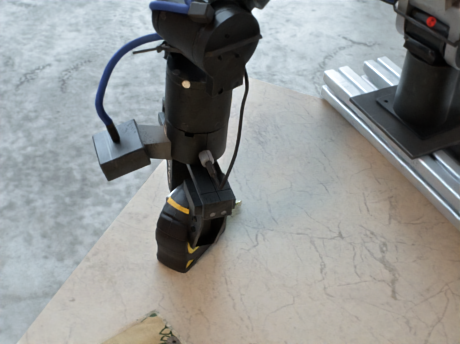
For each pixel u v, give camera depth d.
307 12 2.676
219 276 0.702
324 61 2.408
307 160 0.849
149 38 0.602
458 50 0.739
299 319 0.668
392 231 0.766
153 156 0.611
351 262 0.728
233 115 0.908
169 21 0.532
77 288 0.677
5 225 1.724
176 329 0.650
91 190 1.843
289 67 2.362
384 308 0.684
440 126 0.836
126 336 0.638
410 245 0.752
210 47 0.513
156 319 0.655
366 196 0.807
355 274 0.716
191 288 0.688
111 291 0.678
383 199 0.805
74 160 1.930
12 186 1.834
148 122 2.081
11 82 2.200
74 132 2.024
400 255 0.740
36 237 1.702
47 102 2.128
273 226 0.761
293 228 0.760
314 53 2.444
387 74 0.935
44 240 1.697
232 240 0.741
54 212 1.772
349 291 0.698
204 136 0.594
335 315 0.674
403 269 0.725
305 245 0.742
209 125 0.586
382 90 0.893
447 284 0.712
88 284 0.682
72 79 2.230
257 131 0.886
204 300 0.678
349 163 0.850
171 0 0.532
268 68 2.348
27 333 0.632
